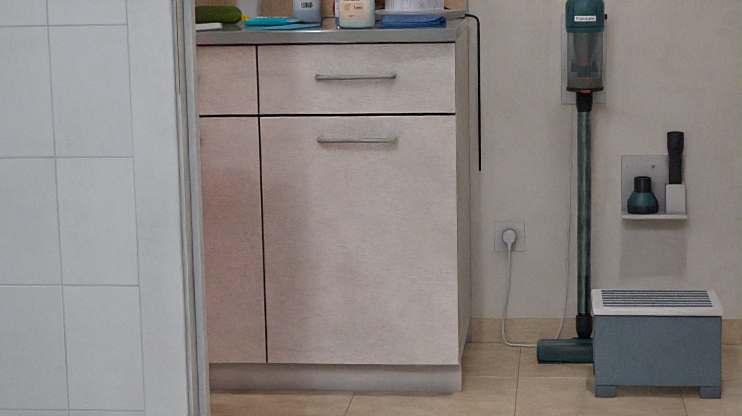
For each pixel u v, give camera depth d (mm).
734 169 4390
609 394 3992
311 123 3934
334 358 4027
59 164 2517
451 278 3961
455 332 3982
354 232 3968
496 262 4504
